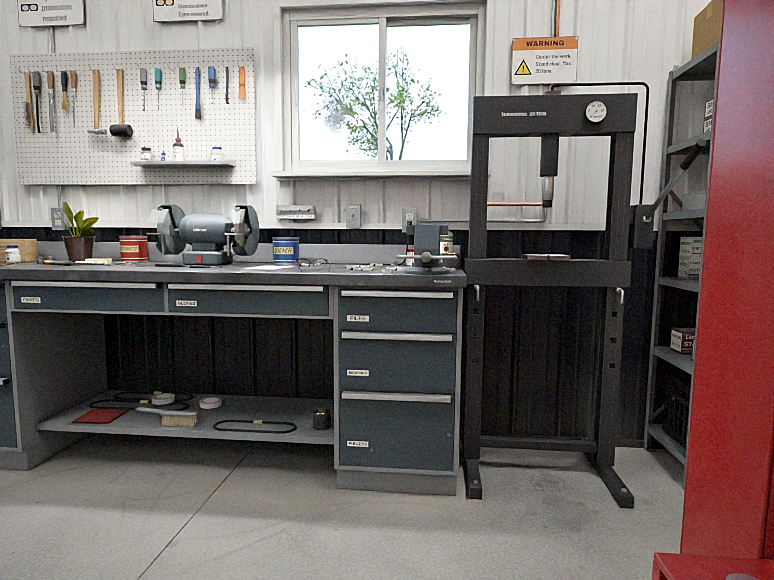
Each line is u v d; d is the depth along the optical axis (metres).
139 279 2.022
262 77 2.541
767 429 0.735
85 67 2.591
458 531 1.811
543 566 1.623
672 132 2.358
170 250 2.399
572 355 2.543
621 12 2.343
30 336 2.239
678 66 2.325
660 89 2.360
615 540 1.764
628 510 1.959
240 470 2.266
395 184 2.535
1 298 2.132
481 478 2.208
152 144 2.600
